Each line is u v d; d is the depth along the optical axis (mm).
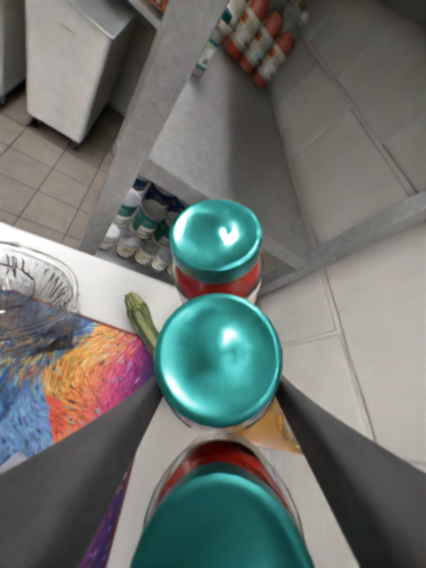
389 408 344
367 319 409
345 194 539
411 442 314
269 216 462
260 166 552
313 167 659
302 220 581
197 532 66
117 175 318
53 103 1189
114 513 237
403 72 530
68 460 51
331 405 409
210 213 133
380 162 496
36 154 1269
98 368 282
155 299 376
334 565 334
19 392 230
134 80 1689
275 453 460
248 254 116
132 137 274
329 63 776
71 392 256
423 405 317
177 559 64
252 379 87
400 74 535
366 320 410
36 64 1055
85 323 294
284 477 430
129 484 256
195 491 70
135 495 256
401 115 497
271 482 93
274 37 791
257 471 95
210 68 626
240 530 66
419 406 320
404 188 439
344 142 598
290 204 574
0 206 1051
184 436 315
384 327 385
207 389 85
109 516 234
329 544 346
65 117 1244
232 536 66
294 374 485
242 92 734
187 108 432
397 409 337
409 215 365
